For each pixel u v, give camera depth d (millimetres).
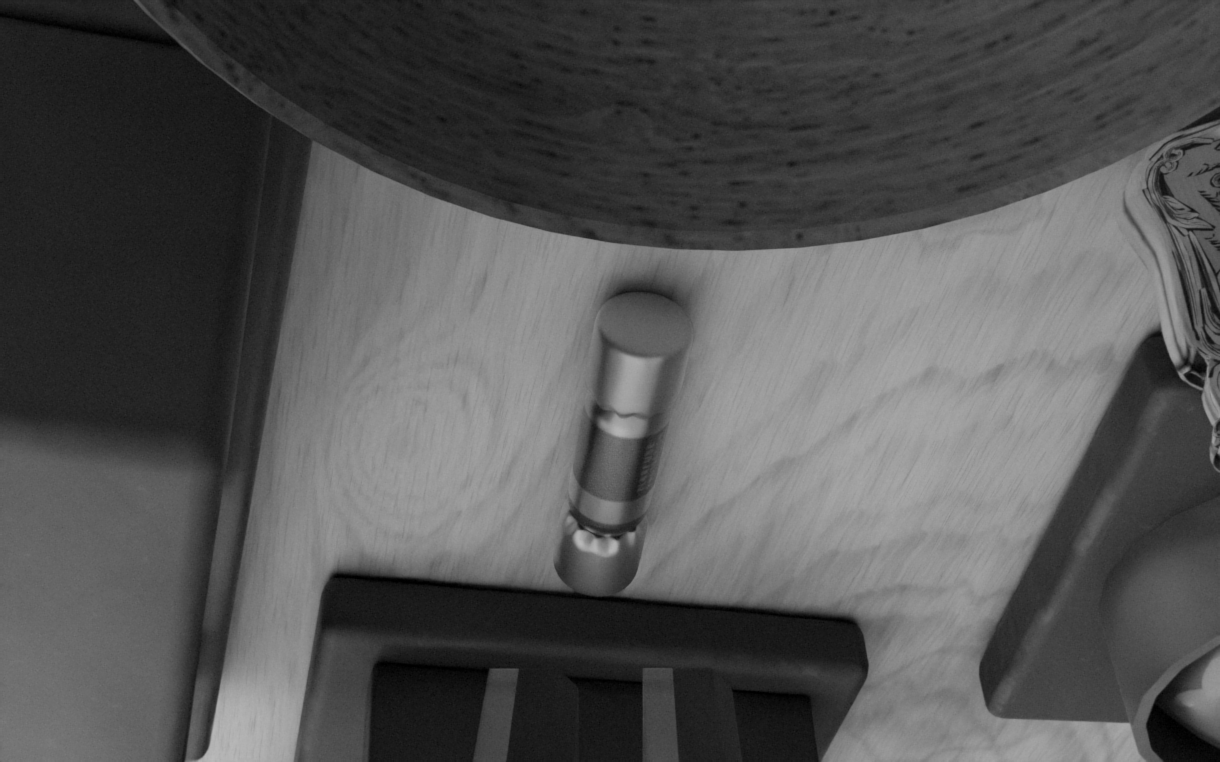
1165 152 224
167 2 145
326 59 158
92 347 159
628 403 242
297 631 297
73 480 155
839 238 167
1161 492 264
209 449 155
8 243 165
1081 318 253
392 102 161
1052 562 282
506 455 268
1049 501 283
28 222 167
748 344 254
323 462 267
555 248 238
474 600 287
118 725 183
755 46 176
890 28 175
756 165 170
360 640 280
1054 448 274
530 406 261
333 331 247
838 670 295
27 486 155
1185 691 266
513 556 286
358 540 281
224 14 150
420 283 242
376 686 281
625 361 236
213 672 278
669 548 287
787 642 295
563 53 172
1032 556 293
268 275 217
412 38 165
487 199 162
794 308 249
